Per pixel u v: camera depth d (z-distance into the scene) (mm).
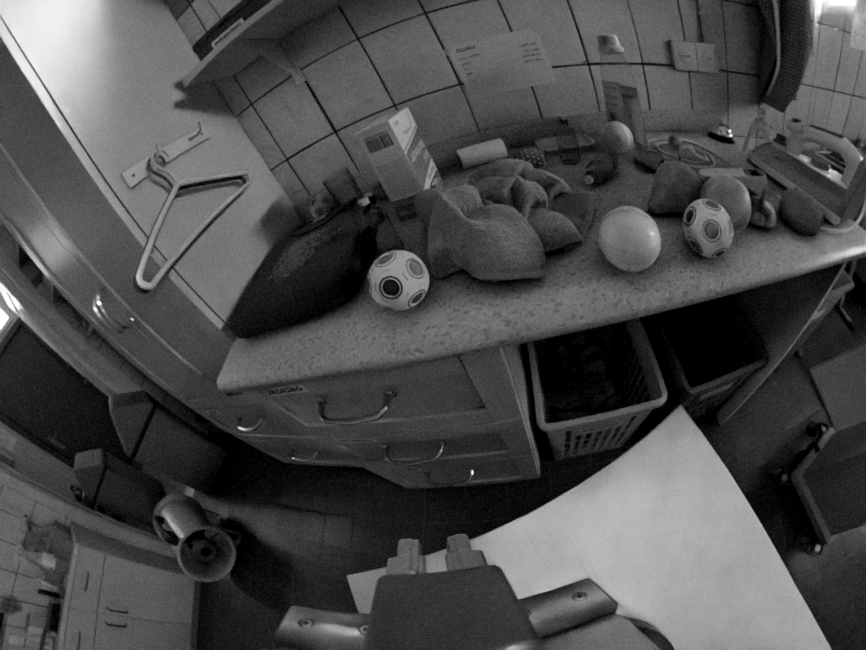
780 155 345
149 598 580
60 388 1341
